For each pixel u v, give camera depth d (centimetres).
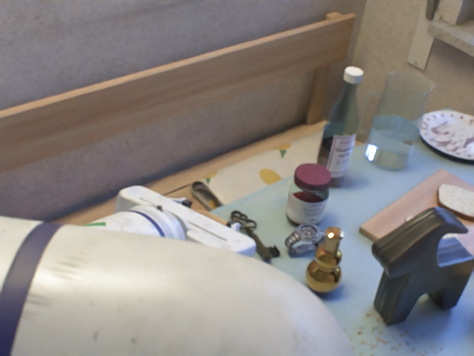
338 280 113.8
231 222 97.3
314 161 185.7
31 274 22.1
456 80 188.3
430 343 110.1
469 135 160.6
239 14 171.8
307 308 24.1
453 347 110.0
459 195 137.6
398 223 130.7
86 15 142.8
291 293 24.3
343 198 137.6
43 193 161.5
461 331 112.9
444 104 193.9
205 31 167.3
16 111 137.2
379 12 201.1
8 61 136.7
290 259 121.9
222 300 22.4
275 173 178.9
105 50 150.8
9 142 139.8
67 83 148.9
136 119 159.5
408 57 197.3
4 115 135.7
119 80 150.8
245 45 170.9
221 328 21.6
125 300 21.7
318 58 192.7
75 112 146.7
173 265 23.3
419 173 147.4
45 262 22.6
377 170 146.6
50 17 137.5
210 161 191.8
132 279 22.3
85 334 20.8
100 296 21.7
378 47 205.6
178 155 185.6
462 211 133.5
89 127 151.5
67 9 139.1
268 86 194.9
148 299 21.8
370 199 138.3
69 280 22.1
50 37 140.0
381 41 204.0
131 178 178.4
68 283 22.0
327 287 113.4
